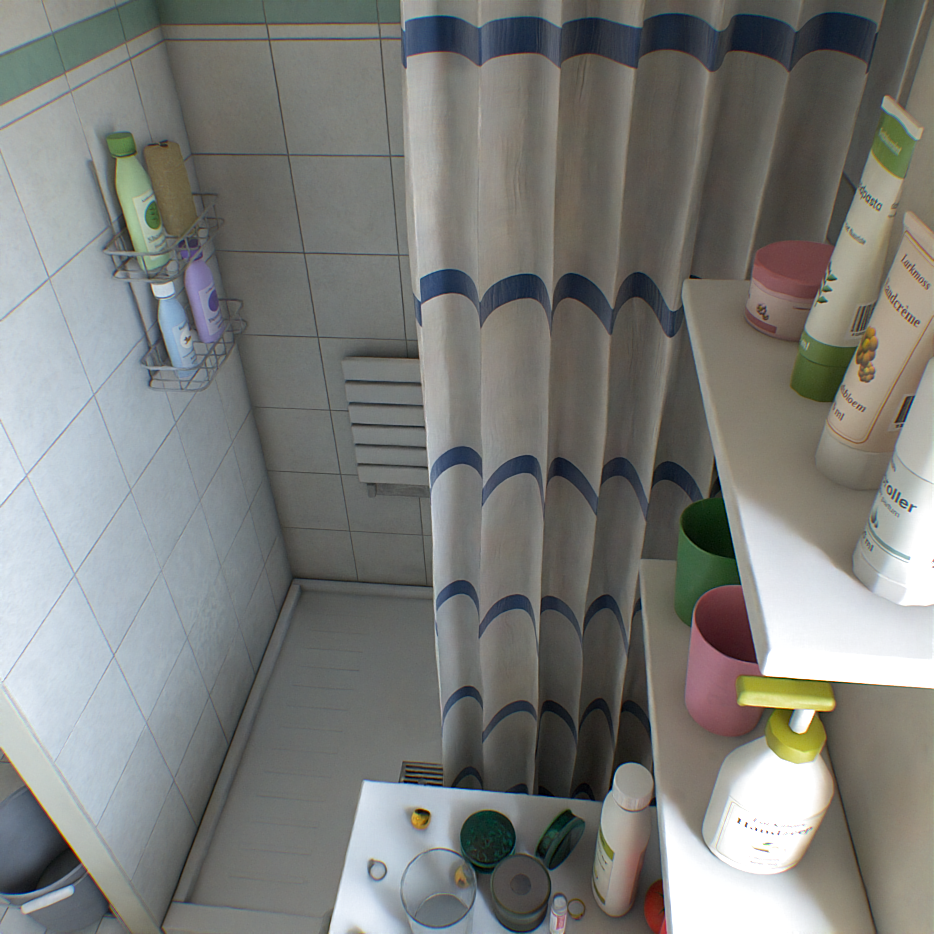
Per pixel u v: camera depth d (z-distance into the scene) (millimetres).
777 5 553
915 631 329
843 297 417
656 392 708
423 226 685
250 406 1927
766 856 514
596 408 736
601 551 895
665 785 586
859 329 426
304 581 2303
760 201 589
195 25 1416
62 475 1196
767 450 424
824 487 400
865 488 397
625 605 881
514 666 1017
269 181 1580
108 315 1298
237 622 1912
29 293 1101
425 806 950
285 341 1811
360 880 885
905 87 518
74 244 1198
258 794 1830
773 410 452
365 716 1983
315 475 2057
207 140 1542
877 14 531
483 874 887
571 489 833
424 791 964
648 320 713
